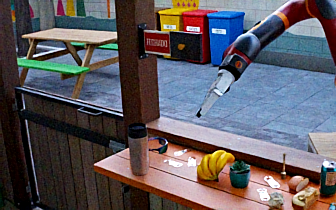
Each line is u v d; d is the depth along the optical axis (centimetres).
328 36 176.9
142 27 221.7
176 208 237.1
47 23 1115.1
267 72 720.5
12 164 340.5
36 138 323.3
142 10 220.2
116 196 280.3
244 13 748.3
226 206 165.6
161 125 232.5
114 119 261.4
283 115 532.4
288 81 667.6
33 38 685.7
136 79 228.3
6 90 318.9
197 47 202.9
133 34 221.2
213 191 176.7
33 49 694.6
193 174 191.1
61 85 700.5
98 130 273.7
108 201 287.3
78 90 617.6
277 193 163.4
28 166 336.5
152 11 225.7
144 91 231.5
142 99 231.4
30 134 327.4
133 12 217.3
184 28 781.7
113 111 259.6
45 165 325.5
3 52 311.6
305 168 179.8
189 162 201.5
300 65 728.1
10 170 345.6
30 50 690.2
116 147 259.4
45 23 1110.5
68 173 308.3
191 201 170.8
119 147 258.2
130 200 258.0
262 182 181.4
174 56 212.8
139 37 221.3
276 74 707.2
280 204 162.2
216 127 506.4
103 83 699.0
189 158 205.8
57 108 295.6
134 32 220.4
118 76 734.9
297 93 610.8
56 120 297.8
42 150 322.4
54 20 1109.6
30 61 659.0
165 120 239.1
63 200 322.8
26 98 317.7
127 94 235.5
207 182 183.9
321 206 161.3
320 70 707.8
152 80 234.7
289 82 662.5
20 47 885.5
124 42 226.7
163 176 190.6
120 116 252.6
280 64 751.1
